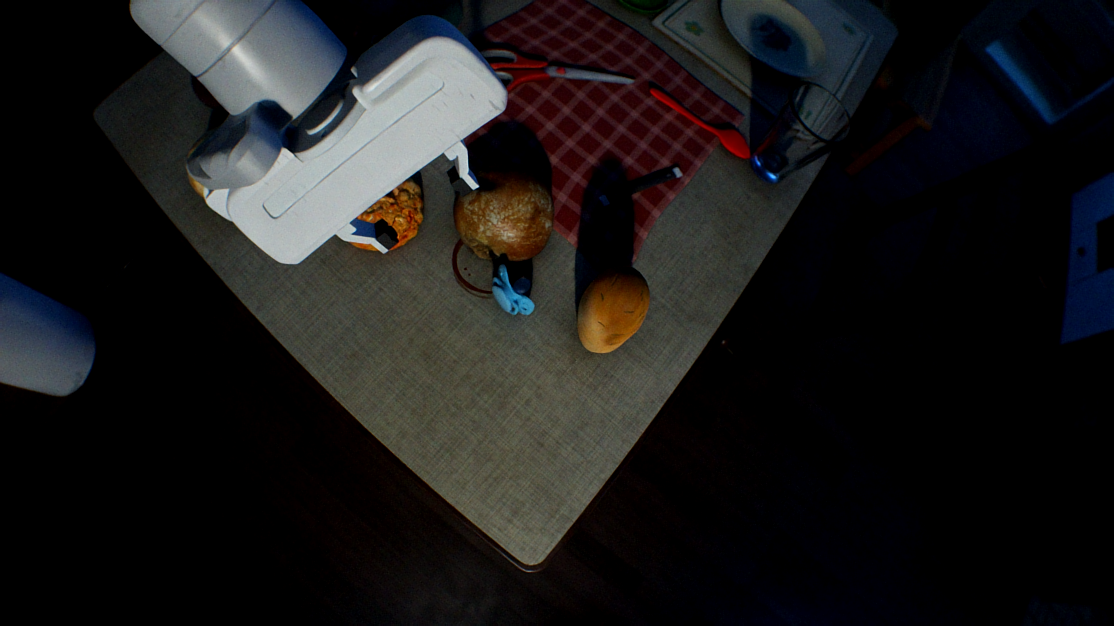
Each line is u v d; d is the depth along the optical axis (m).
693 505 1.212
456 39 0.257
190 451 1.012
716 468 1.250
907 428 1.403
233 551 0.974
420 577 1.048
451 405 0.453
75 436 0.945
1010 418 1.522
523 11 0.599
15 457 0.801
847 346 1.433
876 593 1.235
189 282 1.095
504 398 0.464
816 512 1.269
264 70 0.215
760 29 0.672
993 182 0.705
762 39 0.665
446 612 1.036
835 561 1.239
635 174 0.558
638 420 0.482
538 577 1.097
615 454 0.469
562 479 0.453
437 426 0.445
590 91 0.580
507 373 0.471
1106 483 0.837
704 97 0.614
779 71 0.659
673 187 0.563
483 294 0.487
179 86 0.483
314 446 1.081
